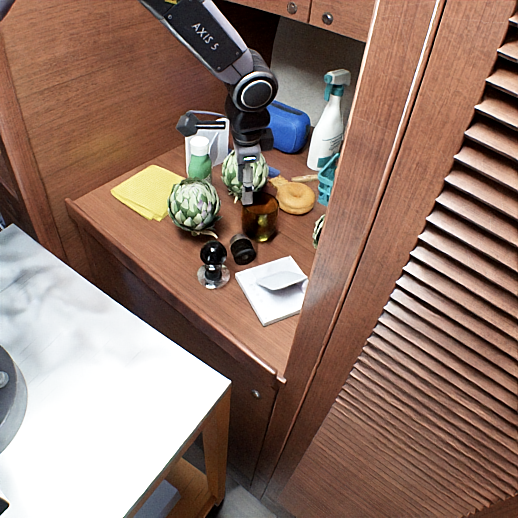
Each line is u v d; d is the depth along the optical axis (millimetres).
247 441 973
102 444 516
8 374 523
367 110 320
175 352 631
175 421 552
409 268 376
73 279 713
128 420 545
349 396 565
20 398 519
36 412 533
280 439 821
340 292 458
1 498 295
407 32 265
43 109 744
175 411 563
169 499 986
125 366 604
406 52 274
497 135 266
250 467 1093
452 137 284
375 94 308
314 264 463
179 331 863
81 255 1034
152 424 545
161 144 1067
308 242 892
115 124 911
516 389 358
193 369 613
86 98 812
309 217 952
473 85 254
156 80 937
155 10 343
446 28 246
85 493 466
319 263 457
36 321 641
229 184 894
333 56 1145
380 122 318
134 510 486
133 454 512
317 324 519
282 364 676
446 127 283
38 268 722
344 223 401
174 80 982
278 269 804
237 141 550
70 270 727
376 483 648
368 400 540
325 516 918
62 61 722
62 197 894
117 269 927
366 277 418
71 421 532
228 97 512
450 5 236
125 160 994
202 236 876
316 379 592
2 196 1249
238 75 440
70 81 760
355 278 430
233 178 882
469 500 500
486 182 293
